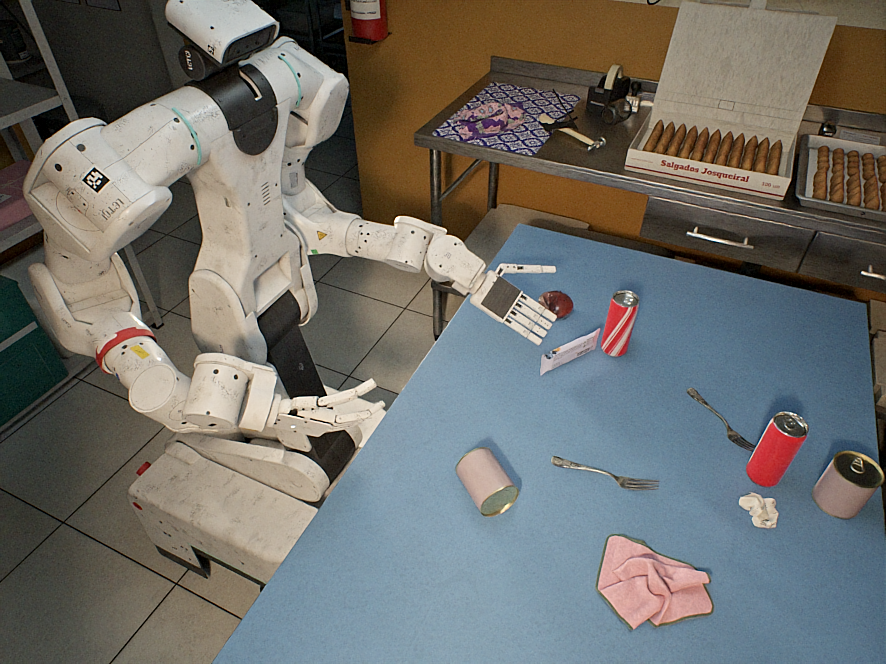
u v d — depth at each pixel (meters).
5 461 2.045
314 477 1.419
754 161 1.713
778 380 1.293
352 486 1.097
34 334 2.032
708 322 1.433
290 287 1.263
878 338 1.989
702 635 0.906
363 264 2.885
